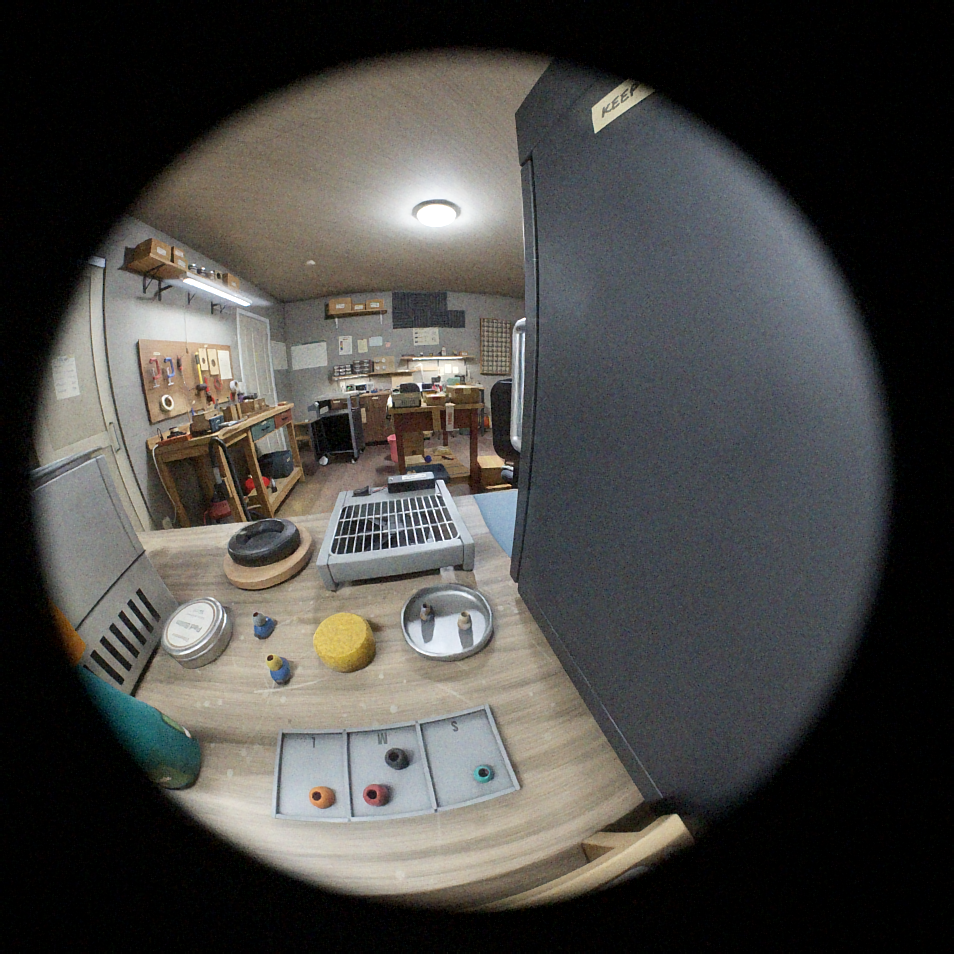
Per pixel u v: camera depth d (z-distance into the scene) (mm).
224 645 154
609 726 101
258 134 396
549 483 160
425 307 3759
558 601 159
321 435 2949
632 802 66
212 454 1121
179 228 737
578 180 74
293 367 3585
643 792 64
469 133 682
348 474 2872
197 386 1429
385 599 234
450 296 3811
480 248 2197
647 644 86
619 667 101
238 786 63
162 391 1078
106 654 68
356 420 3167
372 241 1878
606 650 112
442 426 1681
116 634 84
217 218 857
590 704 120
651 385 79
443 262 2570
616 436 101
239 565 233
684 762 51
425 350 4078
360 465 3137
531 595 200
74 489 72
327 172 843
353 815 68
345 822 64
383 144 715
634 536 96
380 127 589
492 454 3435
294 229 1365
